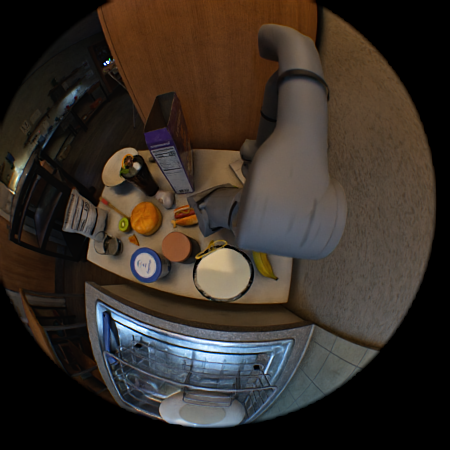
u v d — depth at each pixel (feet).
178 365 0.621
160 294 1.463
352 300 0.423
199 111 1.584
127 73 1.010
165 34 0.636
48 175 1.780
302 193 0.231
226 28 0.589
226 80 1.155
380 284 0.256
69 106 5.297
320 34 0.332
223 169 1.860
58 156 6.288
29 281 1.417
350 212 0.666
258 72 0.999
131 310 0.824
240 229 0.275
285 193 0.235
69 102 5.315
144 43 0.693
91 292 0.869
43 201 2.455
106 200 1.861
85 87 6.337
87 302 0.823
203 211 0.914
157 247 1.563
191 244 1.203
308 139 0.233
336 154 0.822
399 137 0.174
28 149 3.159
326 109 0.218
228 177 1.811
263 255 1.341
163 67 1.016
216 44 0.771
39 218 2.242
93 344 0.607
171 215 1.691
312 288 0.936
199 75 1.124
